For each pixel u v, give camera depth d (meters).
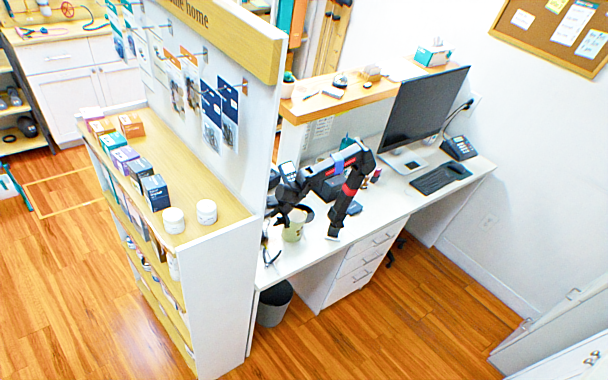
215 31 0.737
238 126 0.876
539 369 1.646
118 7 2.559
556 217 1.948
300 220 1.498
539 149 1.869
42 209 2.506
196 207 1.026
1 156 2.792
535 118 1.822
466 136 2.138
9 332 1.949
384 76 1.772
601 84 1.572
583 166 1.753
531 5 1.634
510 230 2.181
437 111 1.804
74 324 2.016
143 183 0.940
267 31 0.631
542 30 1.642
